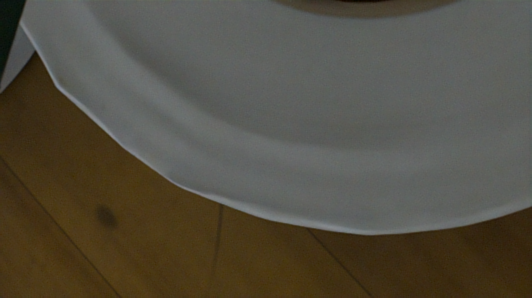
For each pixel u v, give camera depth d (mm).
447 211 170
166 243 240
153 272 241
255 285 234
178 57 184
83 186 246
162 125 184
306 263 231
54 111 249
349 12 176
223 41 182
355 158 174
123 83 186
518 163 167
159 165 184
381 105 174
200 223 238
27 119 251
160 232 241
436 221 170
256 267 234
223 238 236
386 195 173
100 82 187
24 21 192
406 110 173
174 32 184
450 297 222
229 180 181
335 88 176
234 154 180
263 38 180
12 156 252
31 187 250
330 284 229
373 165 174
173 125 183
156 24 185
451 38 171
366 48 175
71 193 247
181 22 184
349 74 176
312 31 177
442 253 223
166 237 240
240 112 180
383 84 174
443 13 172
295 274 232
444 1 172
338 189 175
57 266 247
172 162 183
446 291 222
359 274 228
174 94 183
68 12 190
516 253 219
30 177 250
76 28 189
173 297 239
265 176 178
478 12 170
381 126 174
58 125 249
